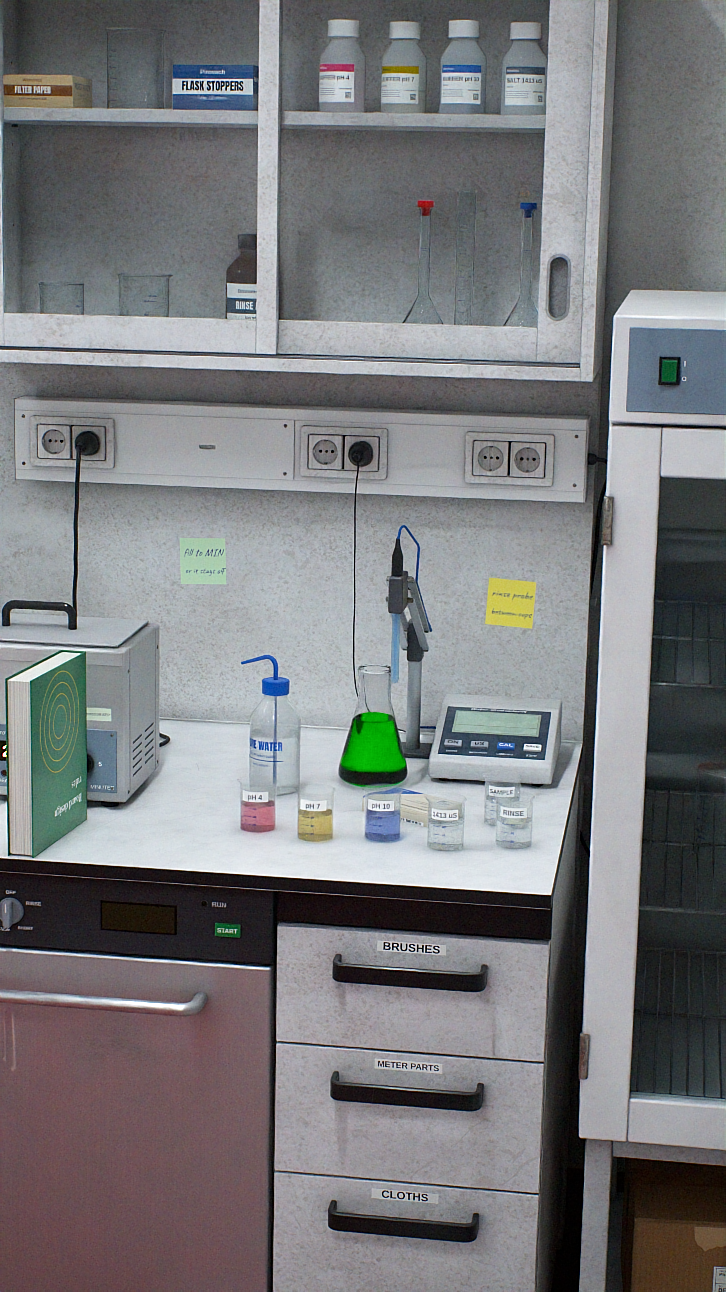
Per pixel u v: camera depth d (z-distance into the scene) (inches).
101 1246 117.25
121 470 136.51
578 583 135.95
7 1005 115.18
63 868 112.06
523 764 127.06
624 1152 113.24
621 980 109.32
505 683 137.98
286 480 135.10
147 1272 117.14
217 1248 116.21
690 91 133.41
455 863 113.01
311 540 138.02
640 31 133.14
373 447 133.27
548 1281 128.03
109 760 120.58
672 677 131.42
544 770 126.87
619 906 108.55
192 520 138.95
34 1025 115.18
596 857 108.21
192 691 141.30
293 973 112.31
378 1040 112.34
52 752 113.82
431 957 110.97
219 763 131.50
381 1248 114.73
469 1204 113.44
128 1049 114.62
